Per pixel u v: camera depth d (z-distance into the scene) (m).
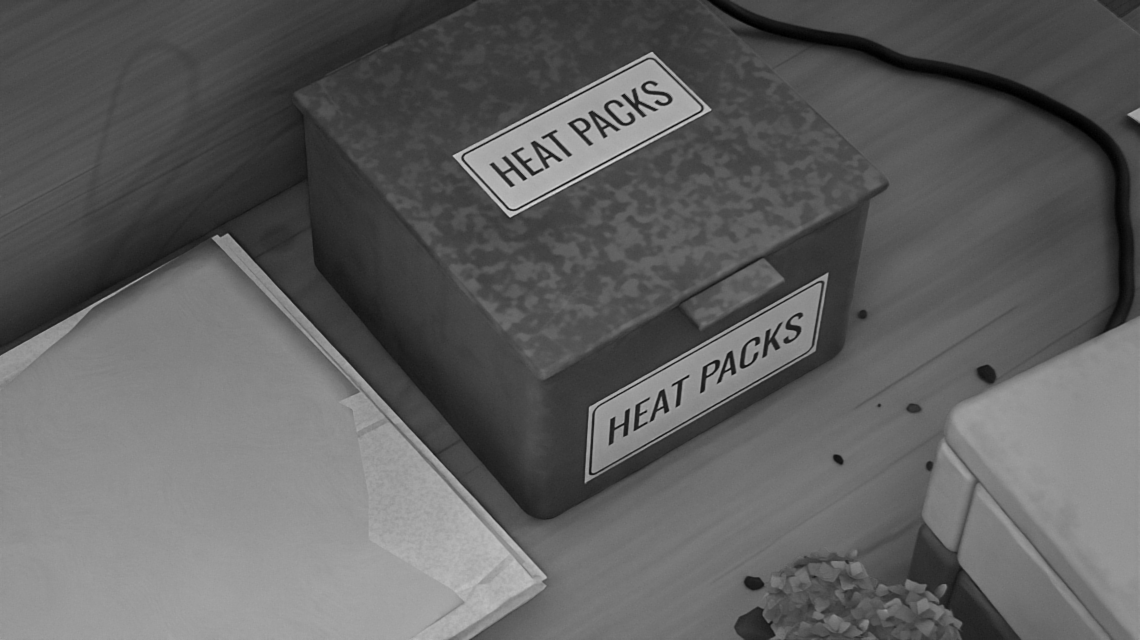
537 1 1.084
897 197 1.152
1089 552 0.865
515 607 1.034
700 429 1.075
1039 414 0.898
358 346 1.119
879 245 1.136
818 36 1.204
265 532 1.045
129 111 1.072
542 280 0.997
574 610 1.036
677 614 1.032
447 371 1.059
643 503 1.064
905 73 1.194
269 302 1.114
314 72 1.126
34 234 1.089
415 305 1.056
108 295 1.142
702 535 1.053
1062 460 0.887
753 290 0.992
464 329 1.022
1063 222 1.138
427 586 1.026
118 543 1.045
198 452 1.070
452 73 1.063
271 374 1.091
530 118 1.046
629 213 1.015
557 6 1.082
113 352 1.102
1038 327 1.106
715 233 1.007
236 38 1.081
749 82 1.052
